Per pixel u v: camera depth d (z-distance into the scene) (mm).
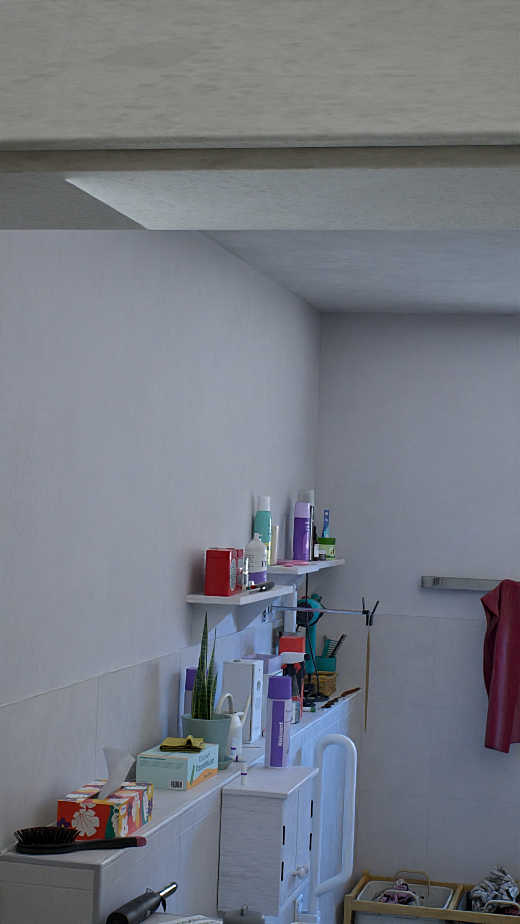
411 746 5242
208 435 3978
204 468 3951
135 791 2951
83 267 3036
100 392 3157
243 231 3797
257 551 4267
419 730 5238
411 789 5237
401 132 592
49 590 2914
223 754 3623
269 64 604
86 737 3114
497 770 5175
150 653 3551
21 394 2748
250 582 4205
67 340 2963
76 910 2654
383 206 686
